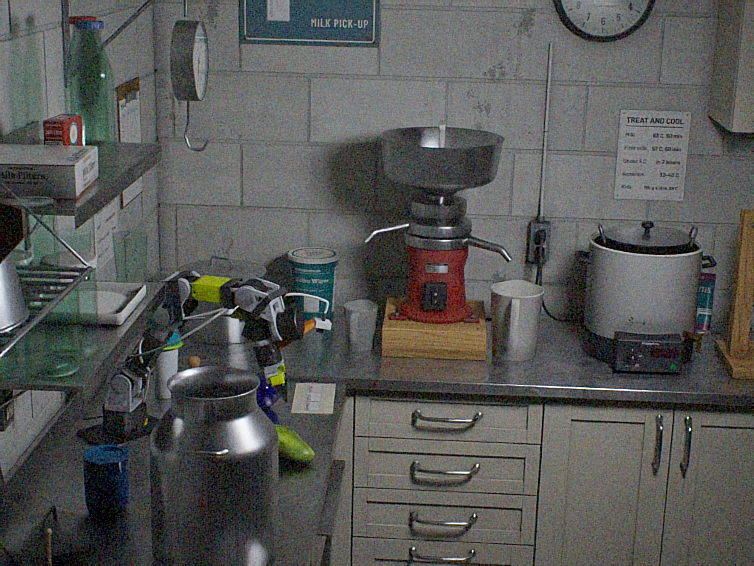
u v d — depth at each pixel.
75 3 2.829
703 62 3.521
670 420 3.205
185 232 3.754
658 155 3.597
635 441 3.236
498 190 3.659
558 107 3.581
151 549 2.320
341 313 3.707
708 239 3.661
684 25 3.496
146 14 3.500
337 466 2.809
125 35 3.279
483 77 3.571
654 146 3.591
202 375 2.292
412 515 3.317
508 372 3.249
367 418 3.256
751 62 3.218
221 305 3.378
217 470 2.147
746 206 3.626
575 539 3.323
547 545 3.324
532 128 3.602
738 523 3.281
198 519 2.172
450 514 3.326
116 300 2.492
